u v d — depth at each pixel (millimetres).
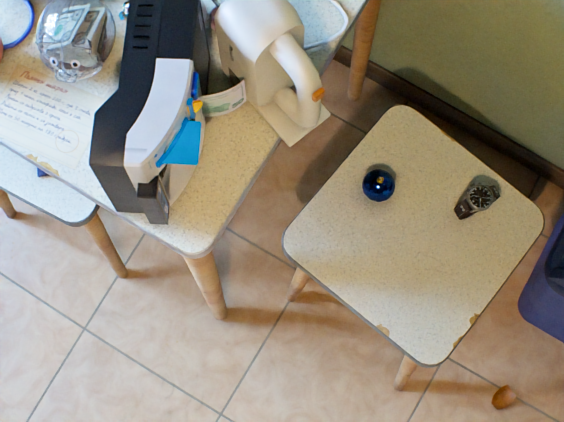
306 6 1290
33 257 1972
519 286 1942
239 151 1233
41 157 1235
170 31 1073
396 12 1771
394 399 1883
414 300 1482
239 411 1881
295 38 1117
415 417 1873
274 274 1956
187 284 1953
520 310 1906
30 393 1894
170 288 1951
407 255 1502
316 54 1270
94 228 1675
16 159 1554
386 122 1563
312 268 1498
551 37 1540
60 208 1530
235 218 1990
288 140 1228
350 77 1951
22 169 1549
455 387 1888
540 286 1676
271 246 1972
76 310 1941
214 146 1236
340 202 1527
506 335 1915
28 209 2001
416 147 1550
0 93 1262
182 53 1065
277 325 1928
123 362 1911
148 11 1081
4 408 1886
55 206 1531
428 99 2004
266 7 1078
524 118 1852
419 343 1463
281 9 1079
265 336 1922
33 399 1891
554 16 1480
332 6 1289
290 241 1510
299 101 1133
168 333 1926
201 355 1913
